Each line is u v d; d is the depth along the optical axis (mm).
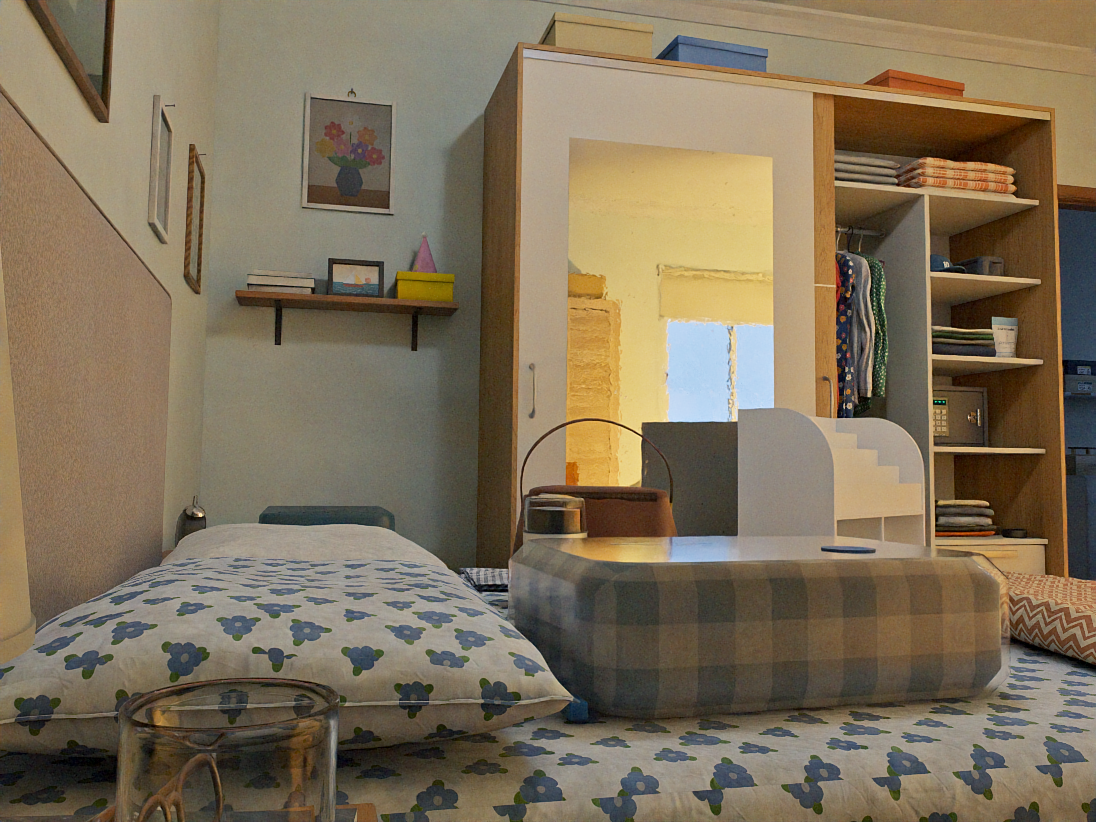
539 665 749
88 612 781
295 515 2555
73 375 1138
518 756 781
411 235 3621
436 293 3440
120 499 1450
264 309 3470
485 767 752
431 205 3648
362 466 3515
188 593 803
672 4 3914
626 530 1608
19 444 931
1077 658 1179
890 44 4181
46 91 1328
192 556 1390
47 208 1009
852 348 3565
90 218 1221
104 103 1640
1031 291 3673
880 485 2765
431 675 720
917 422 3528
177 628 718
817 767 785
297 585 871
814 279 3350
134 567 1608
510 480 3010
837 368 3540
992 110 3543
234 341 3436
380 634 748
